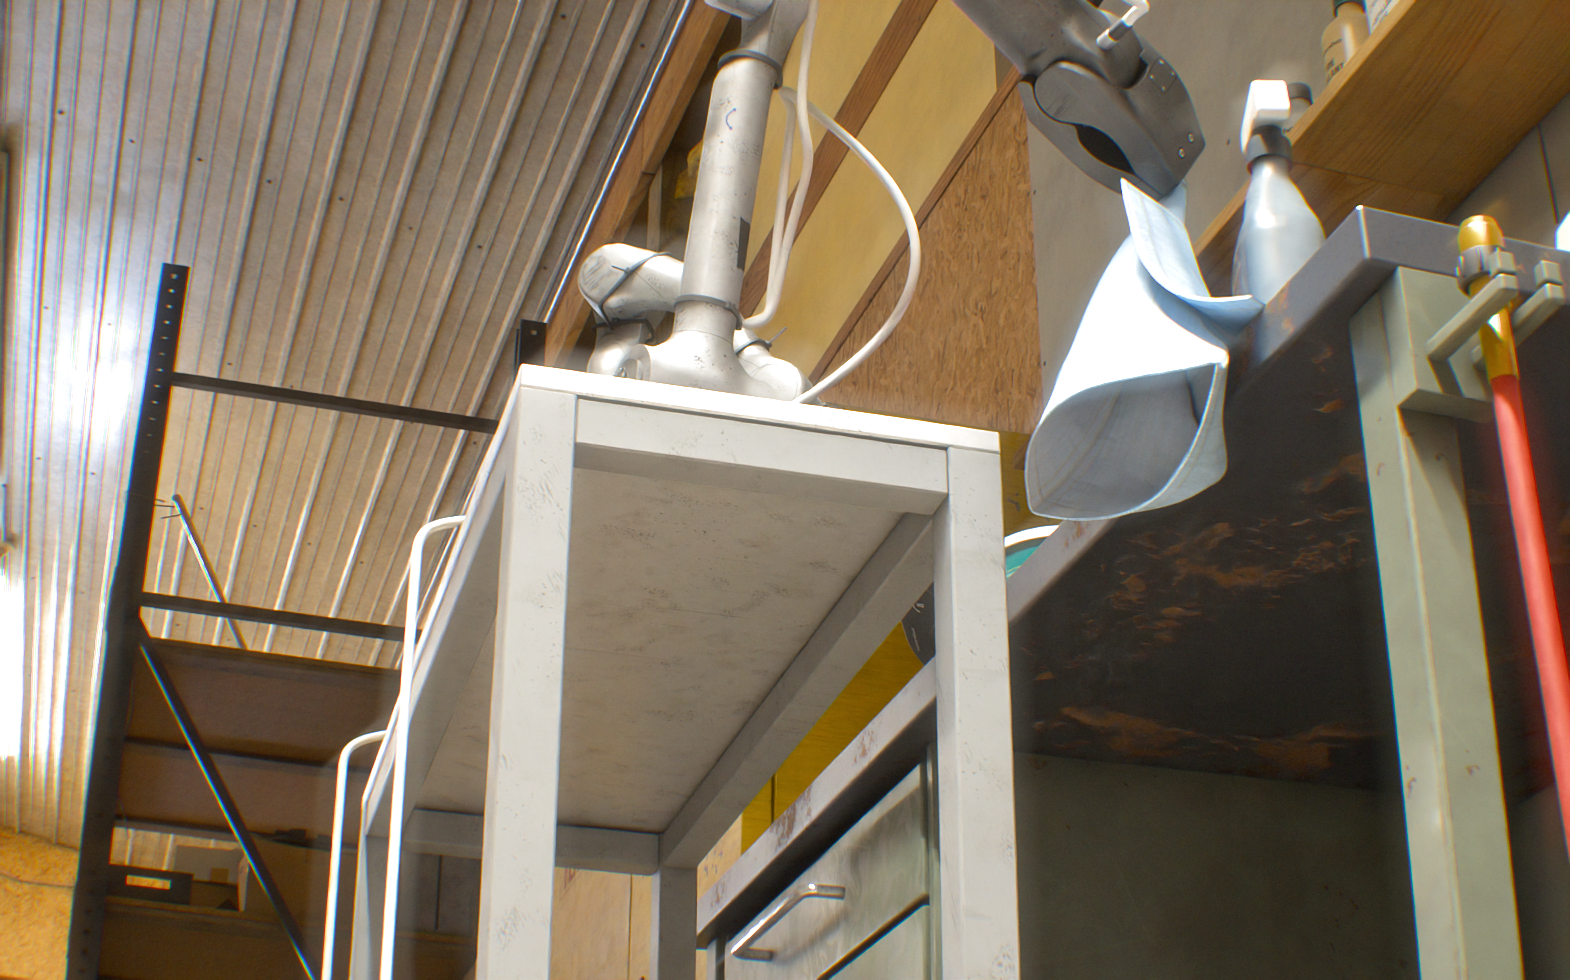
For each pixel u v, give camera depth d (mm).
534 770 1330
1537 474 1516
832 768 2092
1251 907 1964
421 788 1995
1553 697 1135
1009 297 3629
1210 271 2486
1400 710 1221
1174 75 1610
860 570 1676
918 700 1900
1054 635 1749
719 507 1588
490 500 1522
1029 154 3632
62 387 8717
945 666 1455
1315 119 2240
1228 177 2923
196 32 6723
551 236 7313
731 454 1463
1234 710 1885
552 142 6895
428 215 7331
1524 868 2083
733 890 2346
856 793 2059
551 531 1402
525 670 1356
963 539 1480
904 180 4758
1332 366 1392
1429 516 1246
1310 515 1570
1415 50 2138
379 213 7367
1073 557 1635
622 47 6442
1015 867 1386
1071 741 1945
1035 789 1954
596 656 1817
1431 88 2190
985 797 1402
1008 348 3601
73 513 9638
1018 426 3512
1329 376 1403
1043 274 3501
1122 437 1472
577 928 3544
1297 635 1750
